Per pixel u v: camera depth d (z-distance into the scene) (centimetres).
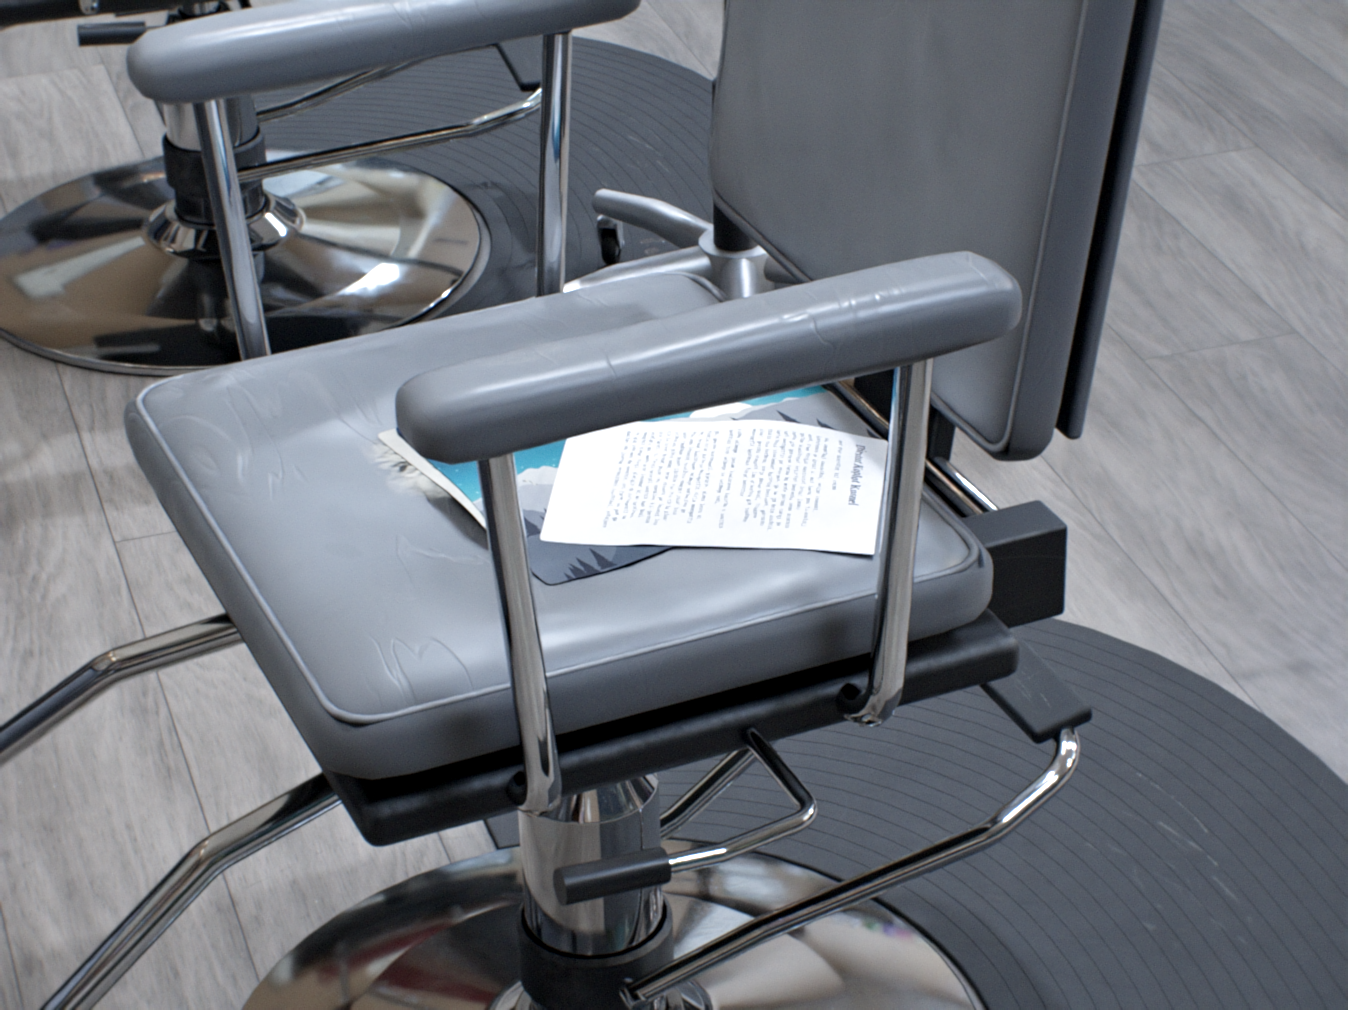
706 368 176.4
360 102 400.7
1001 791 269.4
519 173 380.7
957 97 197.4
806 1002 242.2
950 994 245.1
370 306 348.5
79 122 399.2
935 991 245.2
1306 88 398.2
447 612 193.7
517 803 191.9
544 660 191.6
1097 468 317.4
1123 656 286.8
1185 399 329.2
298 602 197.0
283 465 211.2
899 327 180.4
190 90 217.0
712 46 415.0
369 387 217.5
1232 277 353.2
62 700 219.6
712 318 179.3
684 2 428.7
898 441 187.3
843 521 202.3
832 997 243.2
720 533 201.5
